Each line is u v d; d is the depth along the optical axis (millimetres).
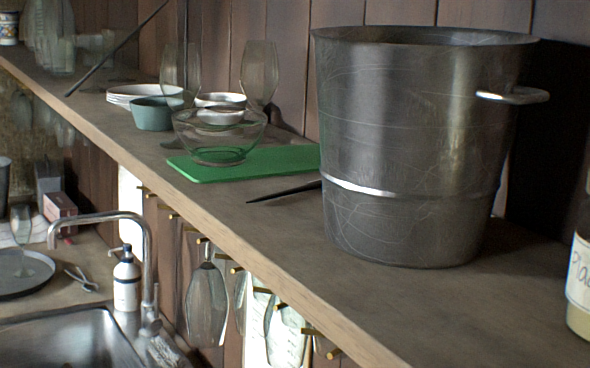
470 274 636
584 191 687
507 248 695
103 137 1168
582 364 491
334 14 1047
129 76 1789
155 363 1659
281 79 1207
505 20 757
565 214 709
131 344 1744
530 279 626
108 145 1145
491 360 496
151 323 1716
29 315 1886
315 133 1125
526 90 590
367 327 541
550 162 720
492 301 584
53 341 1901
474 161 610
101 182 2385
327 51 636
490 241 713
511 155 767
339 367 1126
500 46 572
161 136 1152
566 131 699
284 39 1185
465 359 497
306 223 761
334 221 684
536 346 515
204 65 1501
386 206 631
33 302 1964
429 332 534
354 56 607
